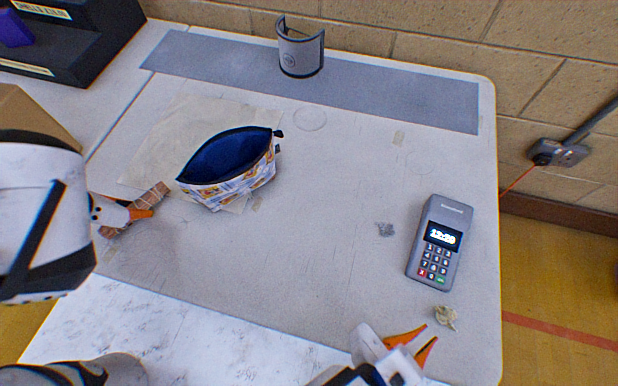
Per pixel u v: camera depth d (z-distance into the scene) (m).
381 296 0.536
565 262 1.305
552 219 1.358
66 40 0.778
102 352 0.549
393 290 0.541
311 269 0.560
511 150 1.104
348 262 0.566
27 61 0.742
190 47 0.874
